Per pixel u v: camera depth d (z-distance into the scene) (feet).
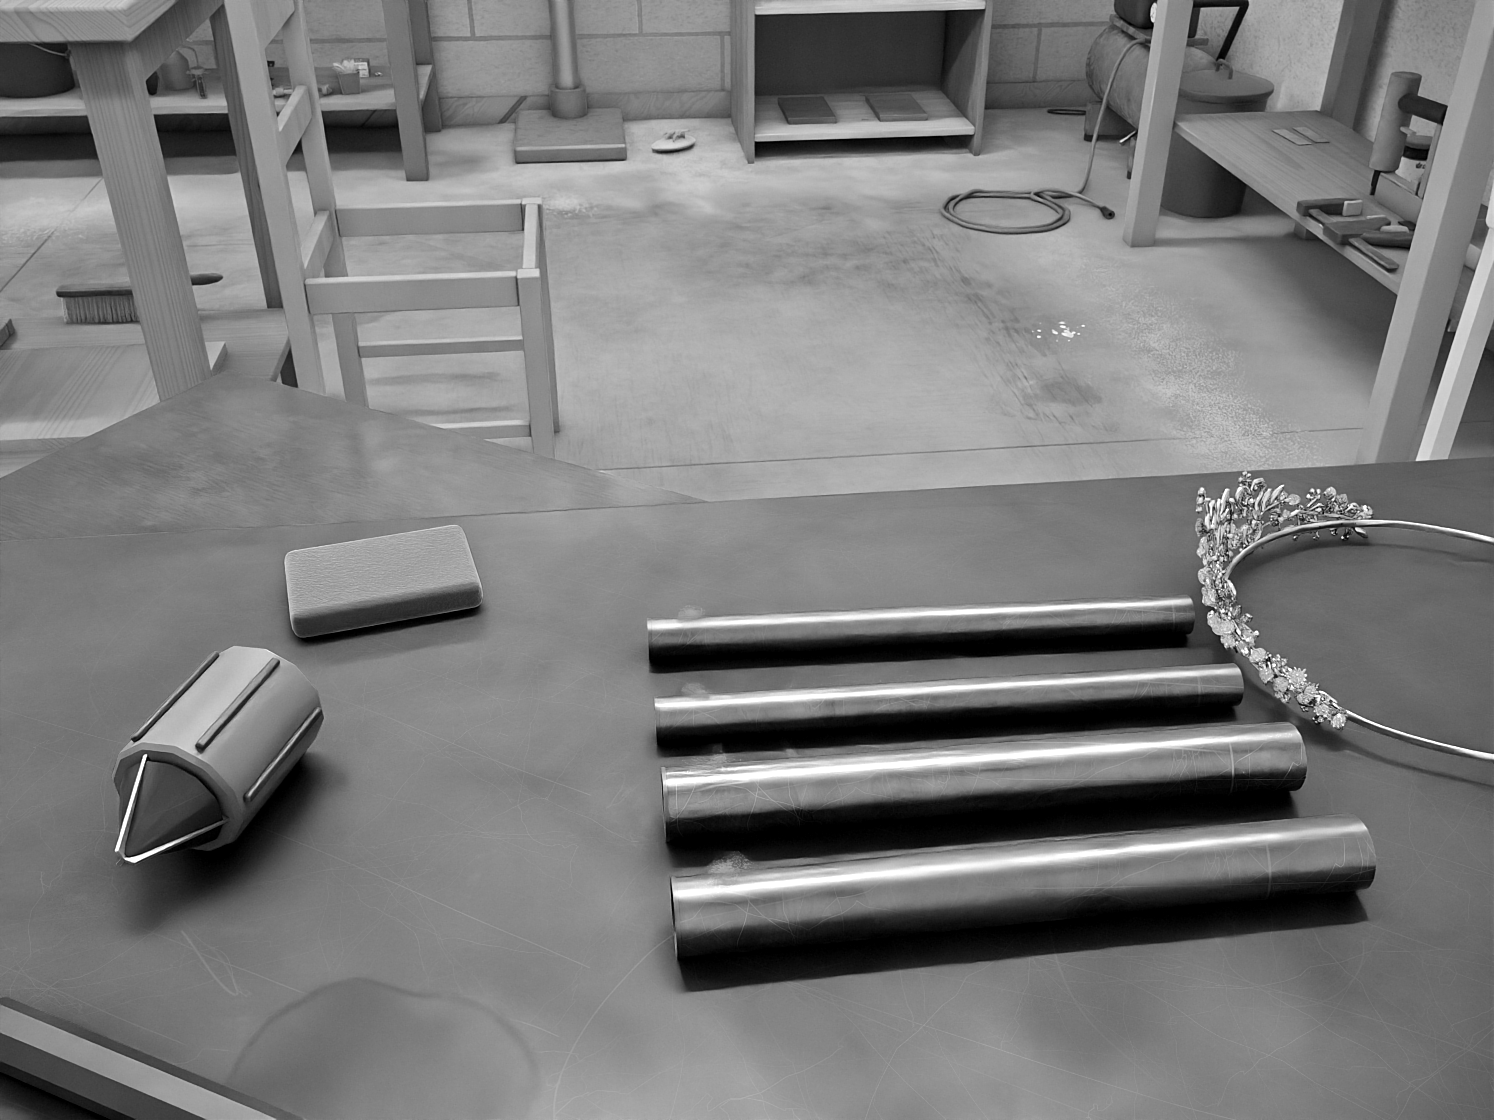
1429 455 7.181
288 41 7.201
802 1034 1.219
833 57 14.224
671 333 9.825
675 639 1.654
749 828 1.400
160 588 1.810
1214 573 1.645
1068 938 1.312
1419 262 7.382
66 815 1.452
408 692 1.626
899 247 11.315
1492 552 1.893
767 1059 1.197
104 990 1.260
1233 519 1.817
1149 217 11.193
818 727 1.546
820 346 9.641
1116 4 13.108
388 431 5.335
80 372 7.515
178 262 6.077
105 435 5.297
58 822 1.443
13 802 1.468
